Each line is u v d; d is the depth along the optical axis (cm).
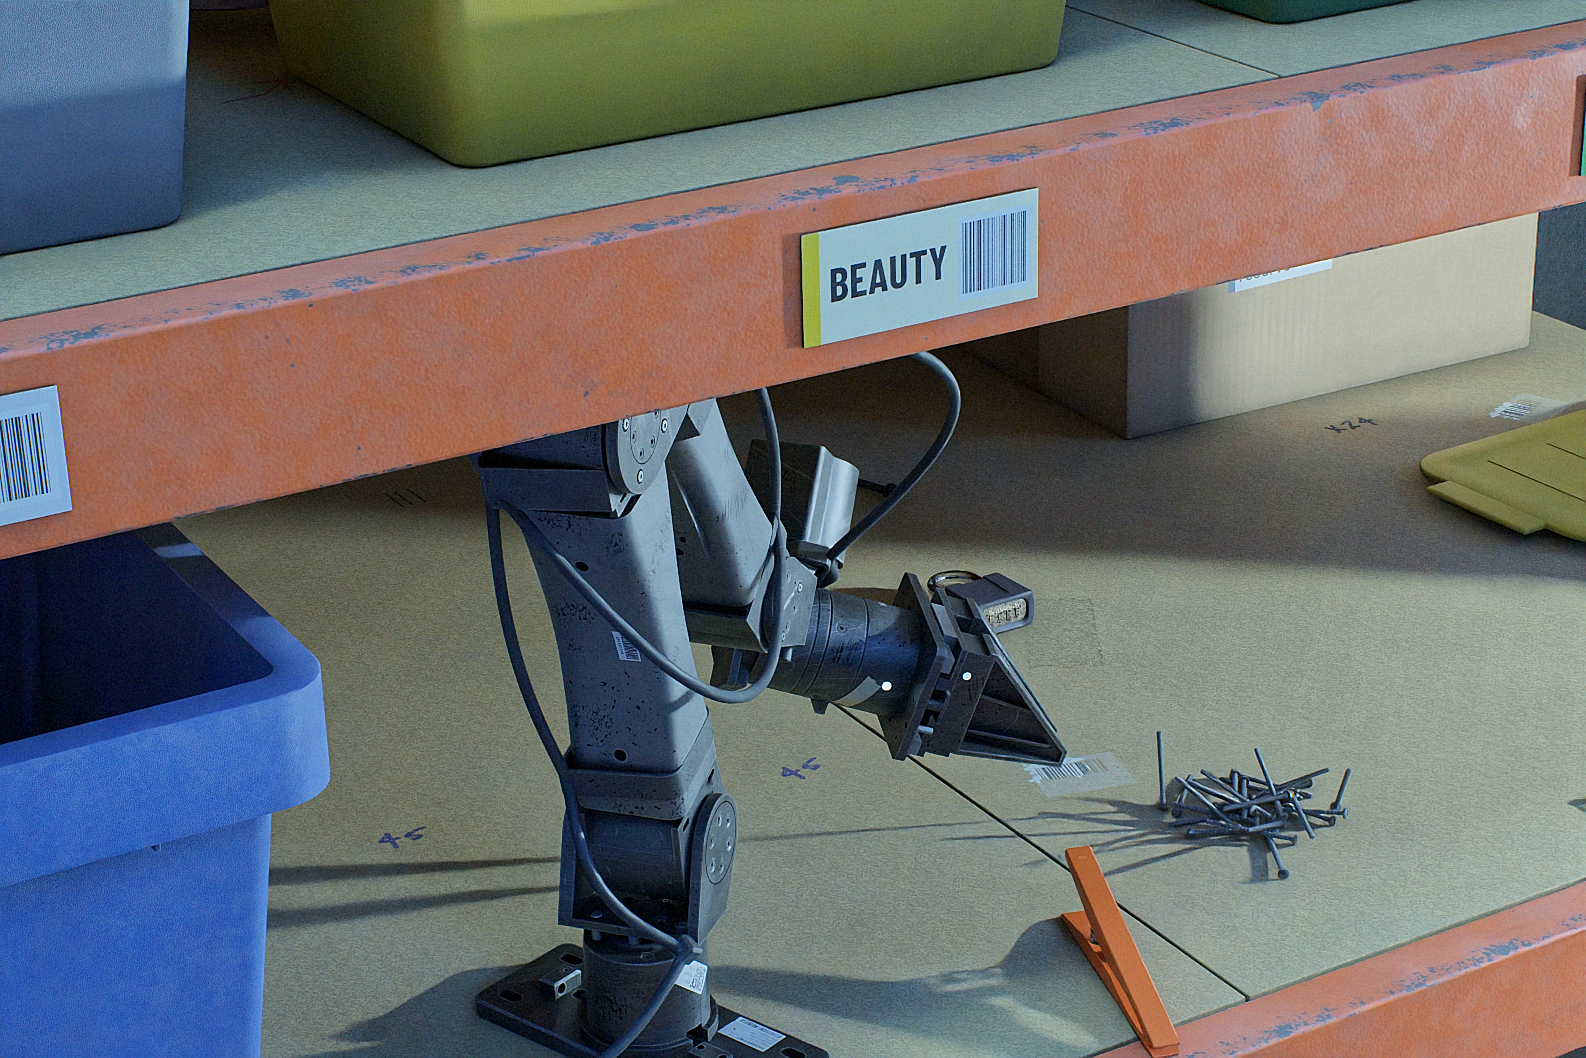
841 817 185.4
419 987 168.7
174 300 119.5
